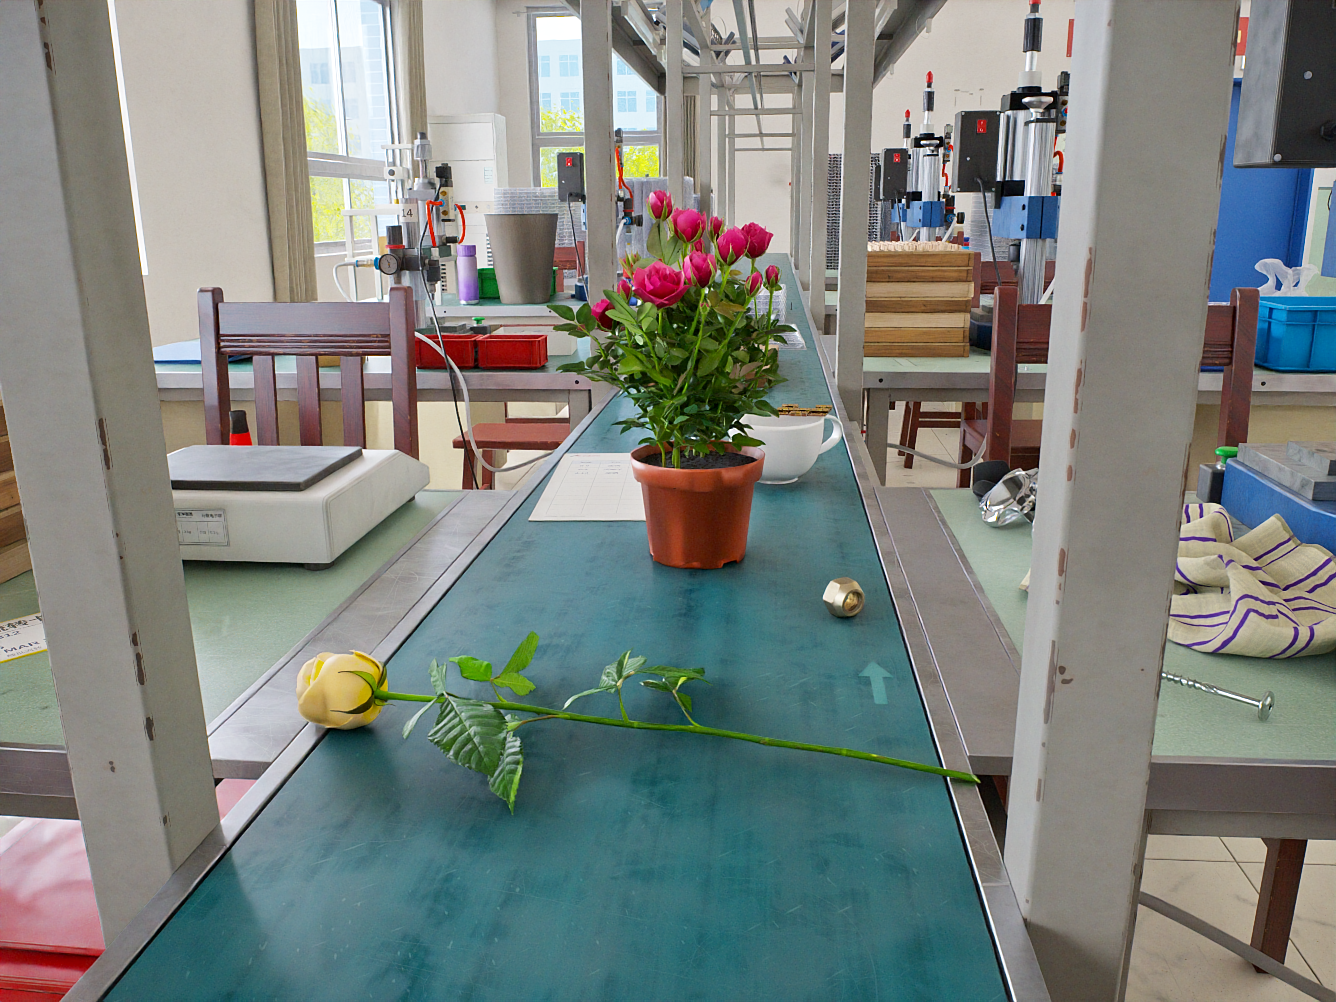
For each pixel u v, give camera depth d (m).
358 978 0.423
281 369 2.108
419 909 0.465
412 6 6.518
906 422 4.511
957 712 0.641
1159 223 0.373
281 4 4.812
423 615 0.806
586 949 0.439
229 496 0.891
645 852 0.506
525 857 0.503
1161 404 0.389
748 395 0.919
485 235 7.161
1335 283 8.835
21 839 0.996
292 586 0.874
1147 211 0.372
